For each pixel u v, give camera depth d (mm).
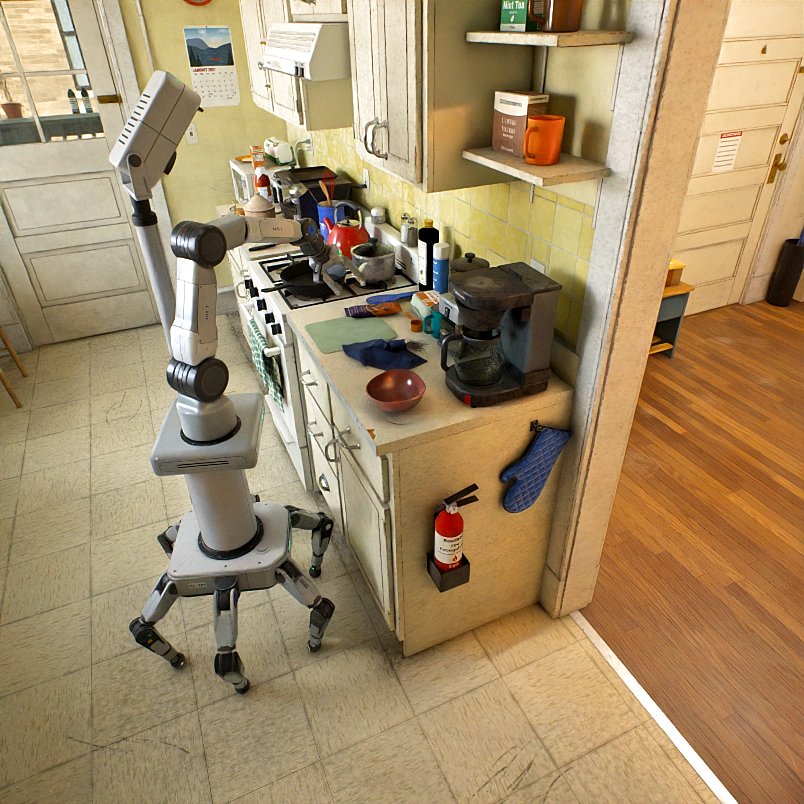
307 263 2361
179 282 1455
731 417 3071
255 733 1778
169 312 1596
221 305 4253
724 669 1914
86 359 3756
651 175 1265
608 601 2142
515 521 1844
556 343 1670
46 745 1763
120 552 2393
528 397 1615
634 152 1247
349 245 2477
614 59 1264
